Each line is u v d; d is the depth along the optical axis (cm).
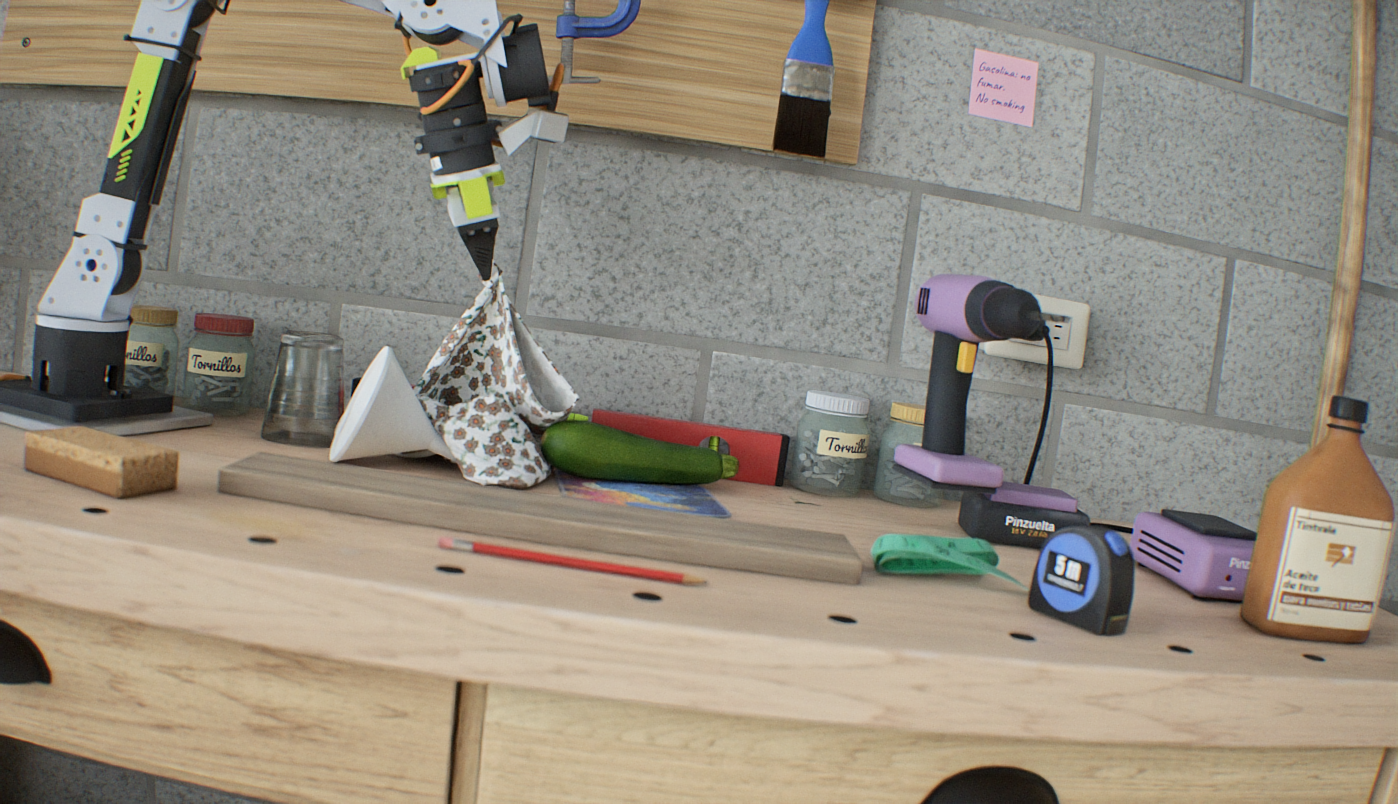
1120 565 72.4
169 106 96.0
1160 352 123.5
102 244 93.9
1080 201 121.2
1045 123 120.1
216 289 120.6
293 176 119.2
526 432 100.4
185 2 91.8
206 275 120.4
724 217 120.7
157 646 69.2
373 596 63.3
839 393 120.5
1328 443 76.3
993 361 123.2
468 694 71.3
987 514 100.7
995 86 119.3
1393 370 124.4
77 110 117.4
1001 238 121.6
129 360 110.1
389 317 121.3
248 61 114.5
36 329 94.8
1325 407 118.4
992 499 101.2
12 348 120.6
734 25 115.3
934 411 99.7
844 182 120.5
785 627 66.4
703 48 115.5
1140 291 122.5
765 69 115.9
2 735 126.7
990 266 121.9
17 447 81.8
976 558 83.0
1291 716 65.7
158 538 64.5
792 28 115.4
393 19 114.4
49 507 66.5
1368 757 72.3
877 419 123.7
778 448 117.3
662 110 116.3
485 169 97.4
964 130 120.0
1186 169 120.9
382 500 78.7
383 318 121.3
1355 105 113.7
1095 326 122.9
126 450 74.1
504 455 97.9
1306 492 74.9
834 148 117.1
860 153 120.2
